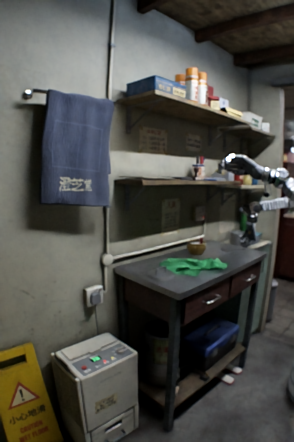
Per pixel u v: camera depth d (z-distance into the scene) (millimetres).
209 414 1361
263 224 2146
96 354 1142
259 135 1928
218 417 1334
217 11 1311
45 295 1124
